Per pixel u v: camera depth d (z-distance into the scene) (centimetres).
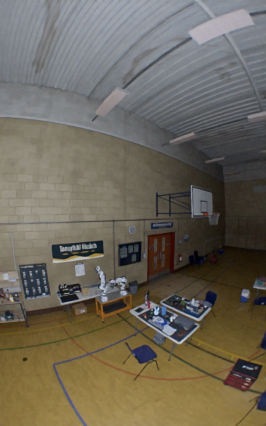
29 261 356.7
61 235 417.0
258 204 964.3
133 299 499.9
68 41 190.1
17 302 277.5
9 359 157.5
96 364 212.2
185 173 798.3
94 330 326.0
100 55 263.1
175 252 743.3
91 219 475.6
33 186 364.6
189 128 668.2
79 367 197.2
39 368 167.1
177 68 307.7
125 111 548.3
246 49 149.3
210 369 172.8
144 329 335.5
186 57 253.6
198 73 311.5
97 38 200.2
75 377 169.2
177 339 214.5
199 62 261.6
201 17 105.7
